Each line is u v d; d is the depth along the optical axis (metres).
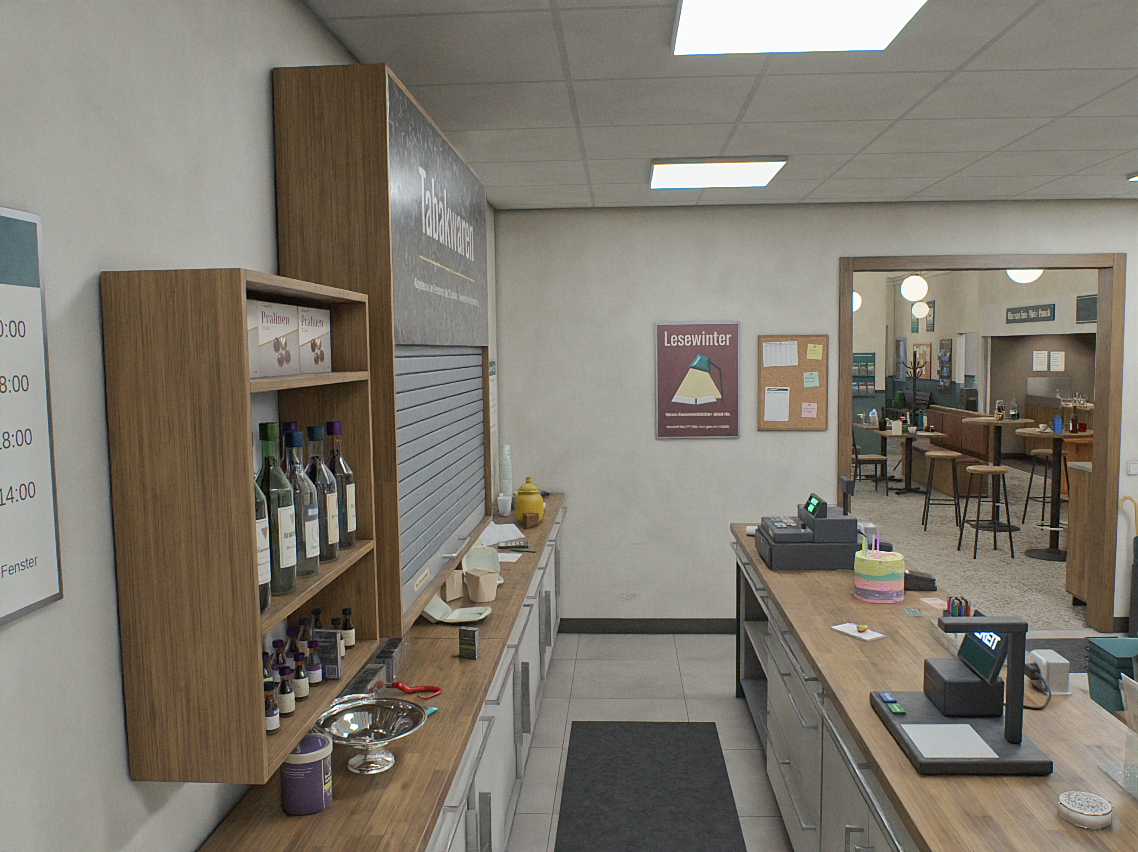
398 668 2.504
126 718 1.423
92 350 1.343
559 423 5.736
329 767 1.795
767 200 5.418
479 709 2.350
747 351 5.632
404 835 1.683
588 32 2.501
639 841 3.334
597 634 5.810
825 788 2.598
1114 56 2.726
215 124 1.760
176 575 1.384
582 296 5.661
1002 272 13.356
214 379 1.355
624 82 2.979
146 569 1.386
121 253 1.424
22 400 1.157
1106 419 5.548
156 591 1.388
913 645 2.714
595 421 5.722
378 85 2.025
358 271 2.062
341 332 2.008
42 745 1.212
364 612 2.058
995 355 14.202
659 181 4.606
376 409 2.087
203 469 1.368
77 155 1.306
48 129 1.237
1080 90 3.098
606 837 3.365
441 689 2.391
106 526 1.376
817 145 3.945
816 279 5.571
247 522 1.371
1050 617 5.989
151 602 1.390
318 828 1.710
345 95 2.031
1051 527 7.716
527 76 2.899
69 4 1.283
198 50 1.687
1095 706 2.222
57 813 1.240
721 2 2.215
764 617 4.653
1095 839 1.619
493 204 5.438
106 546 1.375
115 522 1.383
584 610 5.827
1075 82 3.003
